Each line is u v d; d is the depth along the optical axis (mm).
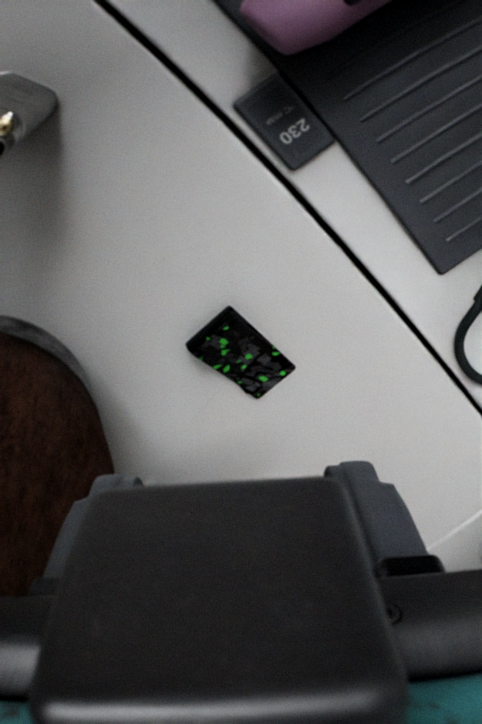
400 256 263
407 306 284
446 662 78
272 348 274
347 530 64
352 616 52
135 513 63
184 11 153
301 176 221
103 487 123
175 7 151
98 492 67
